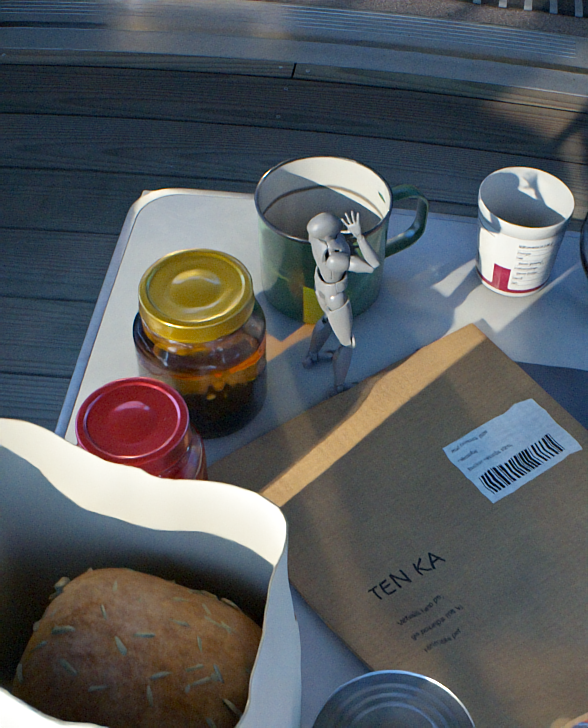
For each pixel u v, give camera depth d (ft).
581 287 2.639
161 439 1.998
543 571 2.264
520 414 2.436
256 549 1.484
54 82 6.385
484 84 6.510
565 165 6.199
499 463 2.376
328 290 2.207
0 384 5.325
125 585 1.451
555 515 2.324
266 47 6.584
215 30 6.650
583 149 6.277
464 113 6.368
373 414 2.411
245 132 6.203
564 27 6.851
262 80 6.433
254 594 1.613
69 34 6.609
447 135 6.265
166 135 6.172
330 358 2.491
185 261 2.185
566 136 6.322
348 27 6.724
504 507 2.328
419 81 6.491
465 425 2.416
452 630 2.195
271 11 6.773
